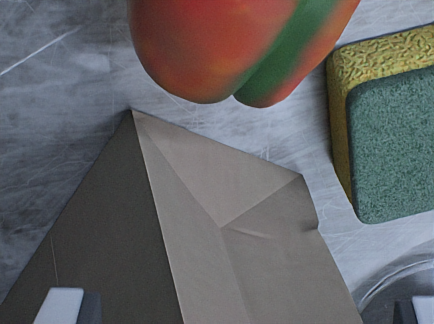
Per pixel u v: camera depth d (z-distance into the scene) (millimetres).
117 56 350
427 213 433
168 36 277
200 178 366
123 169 352
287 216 376
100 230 352
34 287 387
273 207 378
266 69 296
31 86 350
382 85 345
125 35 345
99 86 356
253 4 262
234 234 358
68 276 364
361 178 367
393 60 355
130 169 347
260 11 264
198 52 277
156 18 276
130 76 356
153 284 309
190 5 265
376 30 367
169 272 301
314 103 382
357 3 285
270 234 364
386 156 363
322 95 380
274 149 392
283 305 335
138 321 311
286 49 288
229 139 384
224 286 323
